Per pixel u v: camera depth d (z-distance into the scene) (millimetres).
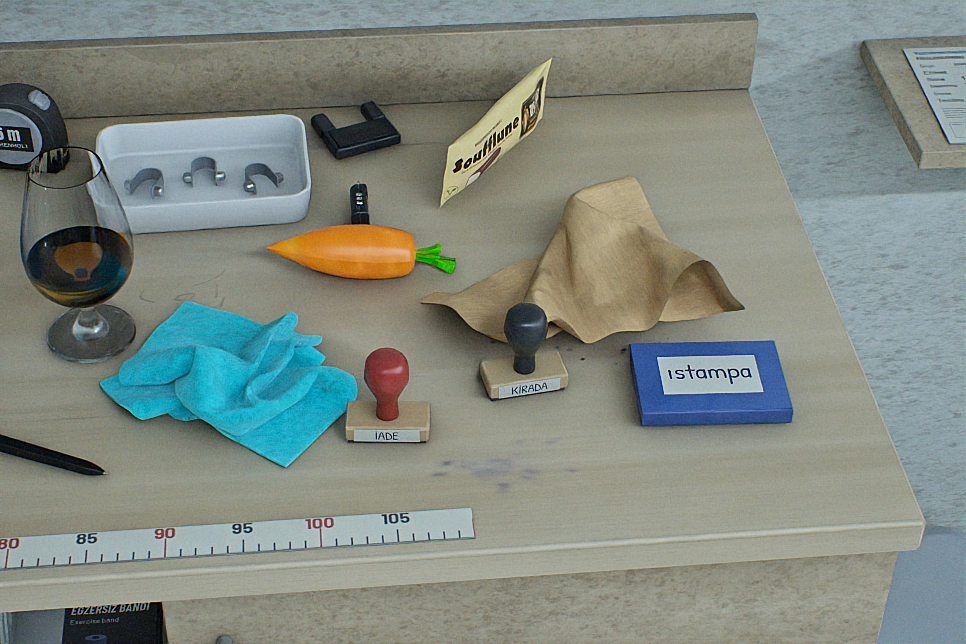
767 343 1297
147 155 1493
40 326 1324
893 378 1861
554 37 1536
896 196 1709
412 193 1462
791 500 1197
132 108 1537
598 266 1344
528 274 1376
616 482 1208
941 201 1718
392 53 1530
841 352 1316
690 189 1473
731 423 1247
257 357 1258
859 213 1717
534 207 1450
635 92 1581
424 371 1292
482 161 1453
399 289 1365
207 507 1184
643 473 1215
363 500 1191
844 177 1688
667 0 1545
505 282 1370
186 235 1413
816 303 1360
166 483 1200
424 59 1537
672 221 1438
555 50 1545
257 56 1518
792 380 1291
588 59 1554
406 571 1161
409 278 1375
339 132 1505
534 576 1207
